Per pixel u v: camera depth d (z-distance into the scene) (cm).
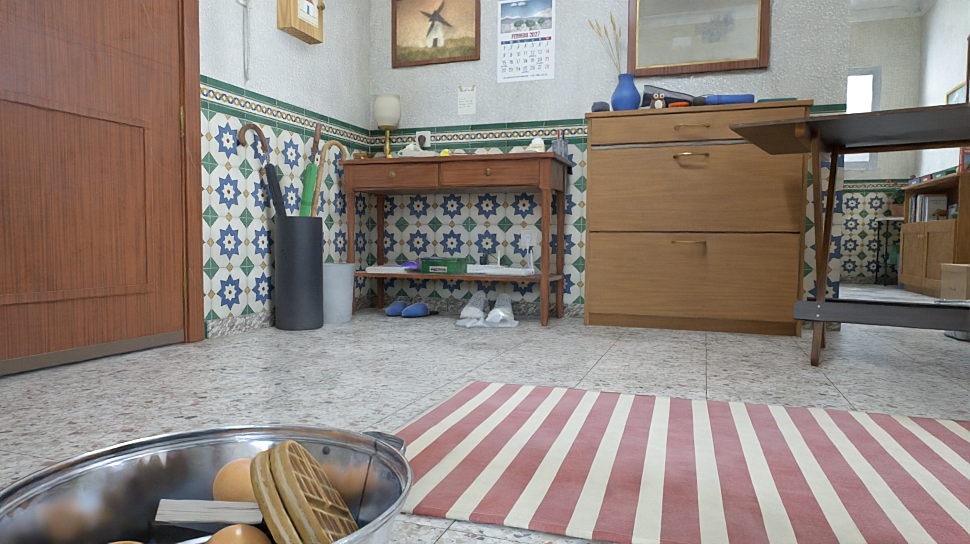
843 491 95.3
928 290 465.3
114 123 198.9
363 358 202.2
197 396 152.0
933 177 460.5
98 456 71.8
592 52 305.2
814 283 277.8
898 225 583.2
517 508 87.8
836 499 92.4
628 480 98.9
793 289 254.9
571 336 252.9
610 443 116.4
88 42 189.8
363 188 309.4
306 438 82.0
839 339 251.5
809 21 273.3
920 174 561.4
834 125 185.0
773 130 194.2
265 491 58.6
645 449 113.3
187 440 79.4
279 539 56.5
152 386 161.8
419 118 337.7
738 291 261.9
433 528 83.7
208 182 236.5
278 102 273.7
